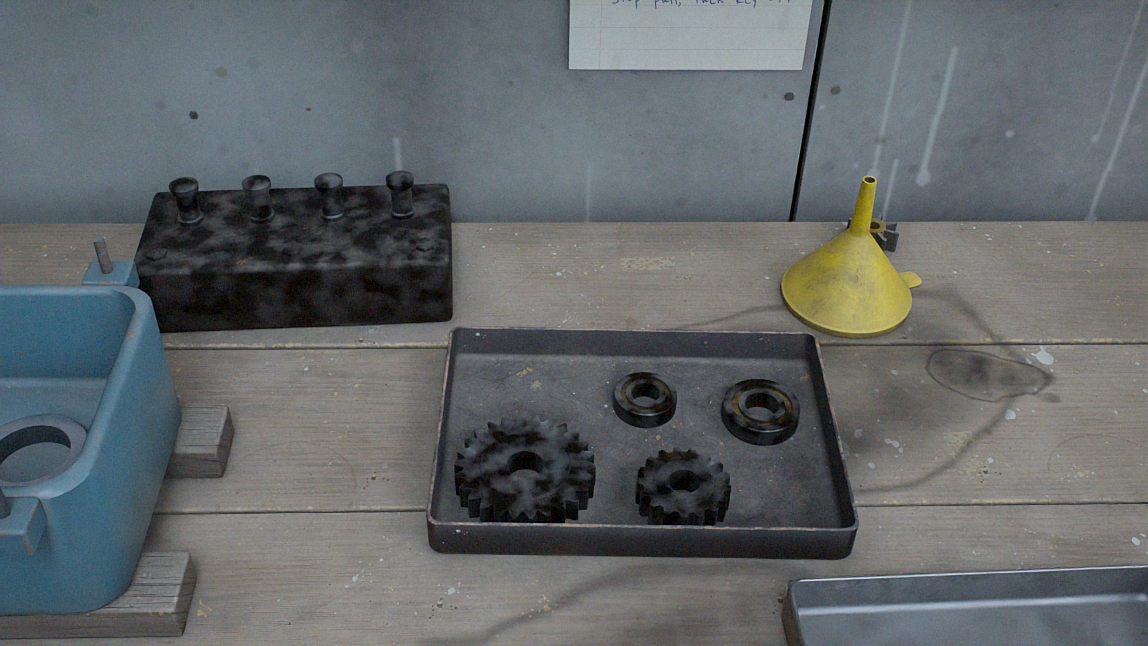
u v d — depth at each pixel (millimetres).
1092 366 1023
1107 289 1101
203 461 892
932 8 1065
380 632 806
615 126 1132
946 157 1166
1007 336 1048
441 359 1014
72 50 1065
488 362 1006
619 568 850
